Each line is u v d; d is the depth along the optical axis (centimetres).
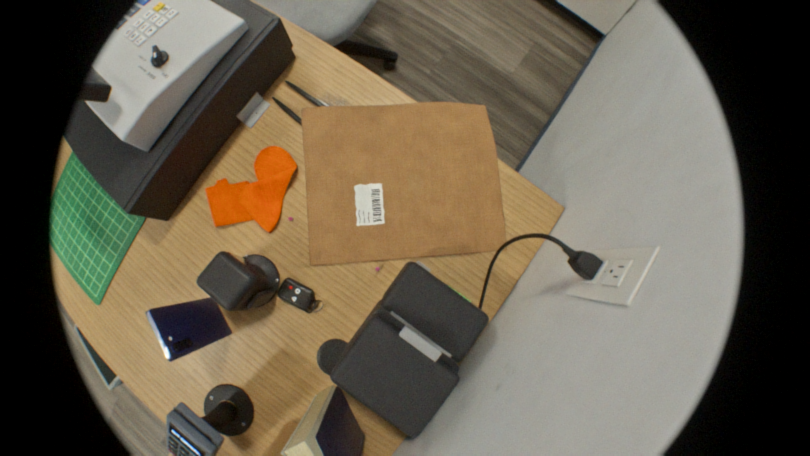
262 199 53.6
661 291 23.8
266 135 56.0
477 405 39.1
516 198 55.3
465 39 139.7
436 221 54.4
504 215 55.0
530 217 55.0
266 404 51.5
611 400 21.6
